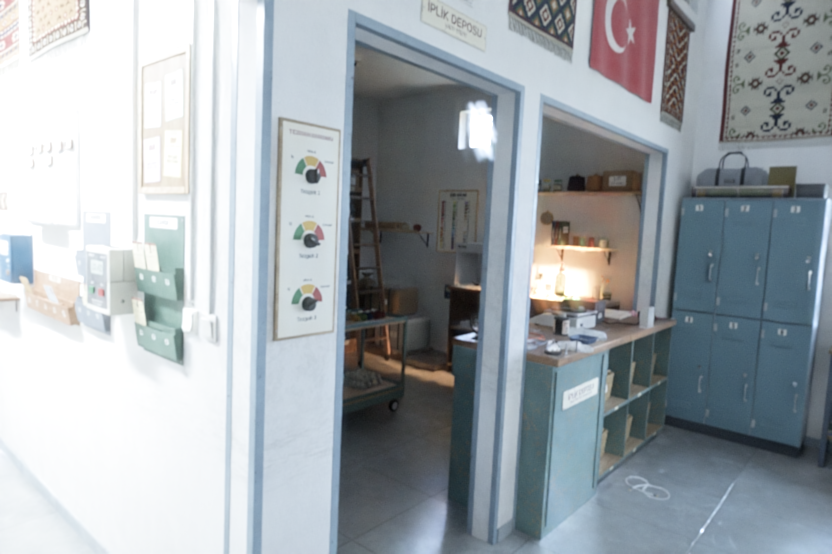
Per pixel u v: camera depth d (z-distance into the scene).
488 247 2.574
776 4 4.132
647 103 3.627
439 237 6.287
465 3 2.074
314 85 1.586
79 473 2.530
